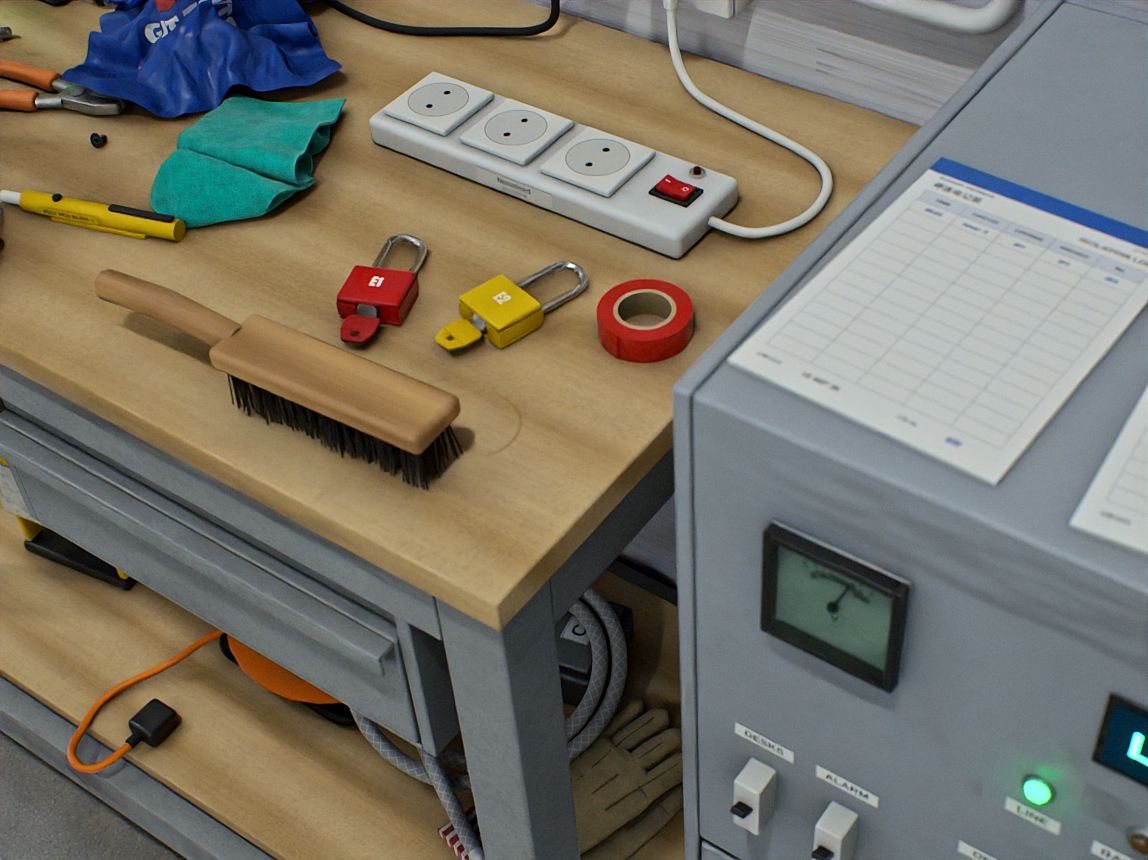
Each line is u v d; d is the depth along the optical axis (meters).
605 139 1.172
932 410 0.780
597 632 1.627
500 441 1.000
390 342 1.072
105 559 1.262
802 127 1.223
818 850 0.947
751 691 0.933
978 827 0.882
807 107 1.242
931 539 0.761
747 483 0.817
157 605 1.780
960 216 0.886
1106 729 0.766
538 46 1.326
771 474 0.801
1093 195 0.898
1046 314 0.825
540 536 0.942
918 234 0.877
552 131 1.183
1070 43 1.009
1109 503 0.731
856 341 0.818
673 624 1.722
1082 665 0.752
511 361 1.052
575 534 0.956
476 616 0.929
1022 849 0.870
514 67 1.305
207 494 1.070
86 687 1.704
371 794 1.591
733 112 1.228
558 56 1.313
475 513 0.958
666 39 1.323
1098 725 0.771
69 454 1.180
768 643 0.893
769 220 1.144
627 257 1.123
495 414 1.018
